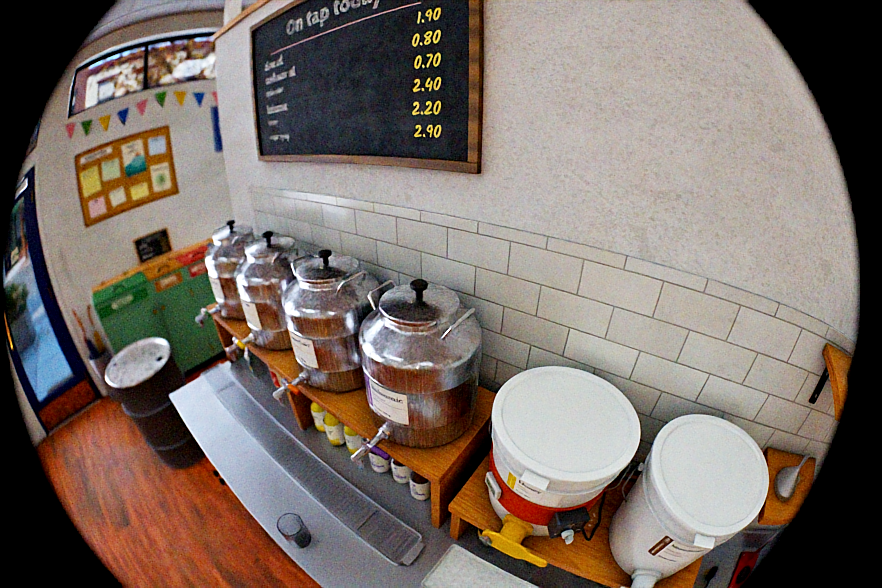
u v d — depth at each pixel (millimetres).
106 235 1933
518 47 510
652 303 541
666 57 377
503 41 519
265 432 1006
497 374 831
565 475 437
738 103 334
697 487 376
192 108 2223
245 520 1468
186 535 1286
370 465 943
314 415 1006
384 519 771
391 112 712
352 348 783
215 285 1065
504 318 753
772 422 431
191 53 3344
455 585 616
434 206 763
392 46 636
